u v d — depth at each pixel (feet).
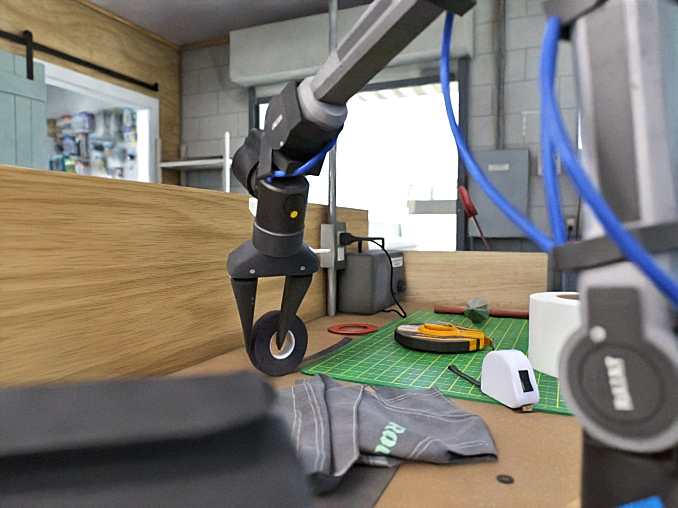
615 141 0.779
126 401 0.486
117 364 1.981
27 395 0.484
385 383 2.093
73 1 10.652
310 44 11.013
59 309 1.739
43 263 1.679
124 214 1.995
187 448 0.455
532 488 1.259
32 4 9.812
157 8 11.354
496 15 10.287
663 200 0.738
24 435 0.419
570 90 9.775
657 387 0.693
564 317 2.148
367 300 3.810
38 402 0.473
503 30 10.118
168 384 0.527
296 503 0.429
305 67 11.089
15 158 9.403
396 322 3.489
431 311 3.975
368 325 3.333
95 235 1.870
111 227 1.938
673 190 0.740
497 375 1.873
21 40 9.482
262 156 1.705
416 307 4.241
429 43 9.918
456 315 3.793
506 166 10.039
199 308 2.441
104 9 11.335
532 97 10.069
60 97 15.851
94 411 0.465
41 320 1.677
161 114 13.161
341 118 1.531
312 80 1.472
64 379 1.763
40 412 0.456
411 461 1.390
